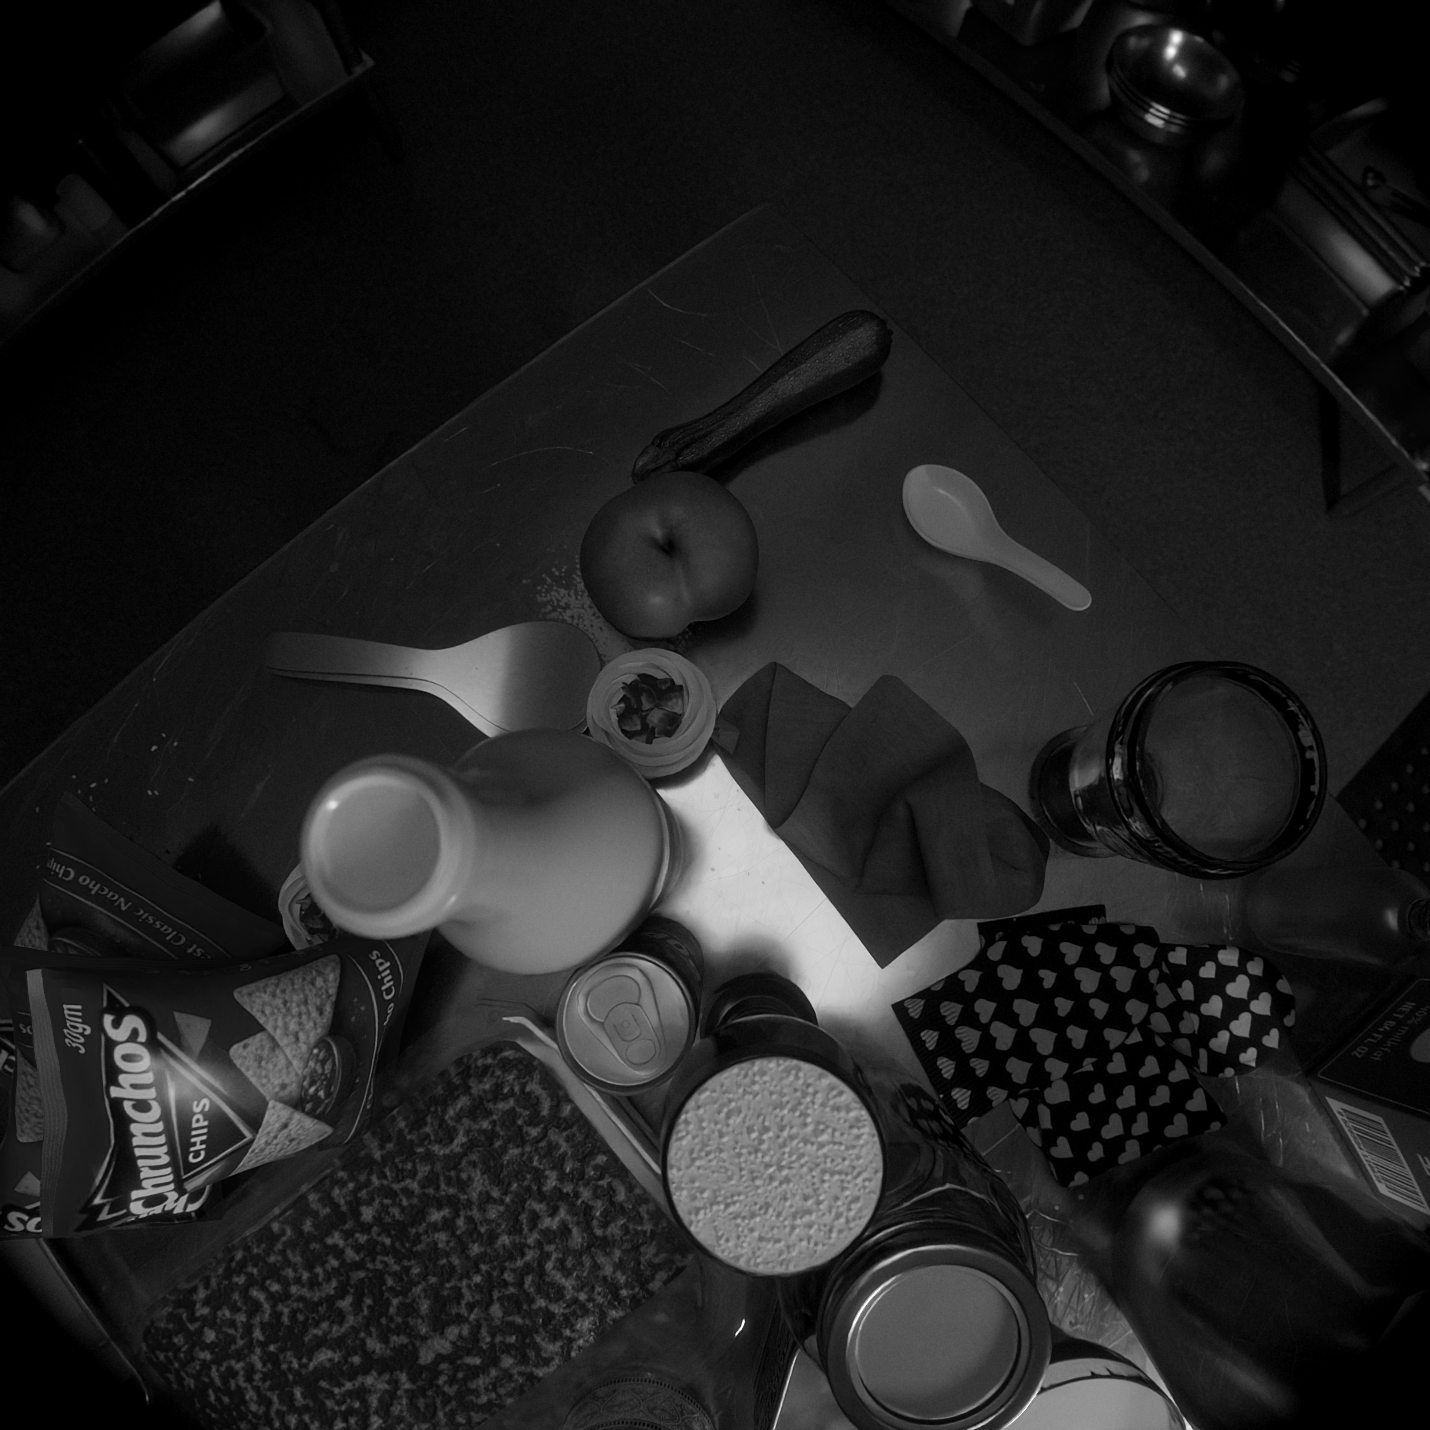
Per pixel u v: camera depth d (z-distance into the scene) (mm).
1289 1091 391
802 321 473
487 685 432
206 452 1465
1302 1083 392
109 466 1466
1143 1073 384
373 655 427
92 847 368
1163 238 1521
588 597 444
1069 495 1421
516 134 1586
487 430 463
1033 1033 392
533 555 449
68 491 1459
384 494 457
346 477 1449
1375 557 1395
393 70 1633
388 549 451
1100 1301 375
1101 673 432
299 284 1529
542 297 1509
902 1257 222
